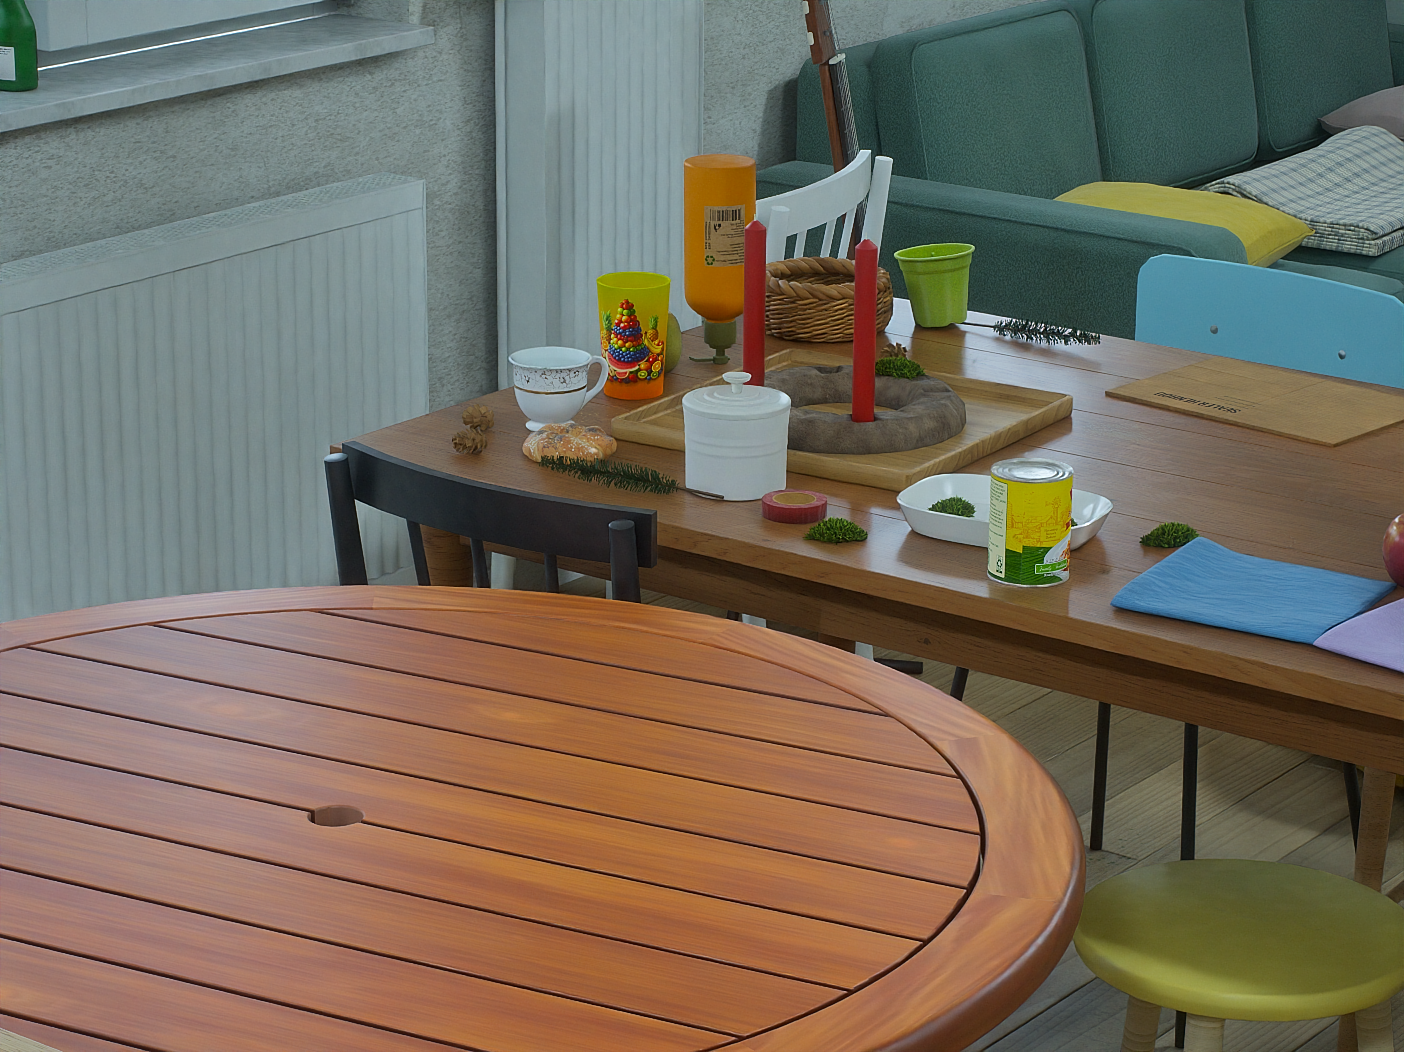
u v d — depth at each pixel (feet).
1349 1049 13.058
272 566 16.339
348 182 16.570
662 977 8.202
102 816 9.101
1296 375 13.247
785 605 11.618
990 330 13.905
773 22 19.261
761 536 11.390
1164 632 10.534
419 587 10.854
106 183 15.538
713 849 8.923
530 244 17.516
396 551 17.001
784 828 9.056
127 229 15.690
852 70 19.038
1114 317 17.807
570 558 12.127
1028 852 8.918
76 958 8.278
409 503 11.357
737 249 13.172
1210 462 12.211
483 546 11.236
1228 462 12.212
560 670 10.160
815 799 9.245
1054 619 10.699
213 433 15.865
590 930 8.451
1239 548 11.305
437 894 8.645
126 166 15.615
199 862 8.822
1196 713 10.769
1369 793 12.775
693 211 13.157
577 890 8.674
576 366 12.378
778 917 8.528
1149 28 20.574
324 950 8.331
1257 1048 13.466
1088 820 15.606
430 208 17.288
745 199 13.140
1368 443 12.445
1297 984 10.483
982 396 12.906
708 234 13.147
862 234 16.139
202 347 15.689
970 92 19.134
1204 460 12.233
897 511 11.653
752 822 9.093
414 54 16.989
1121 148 20.453
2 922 8.469
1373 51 22.724
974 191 18.498
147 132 15.678
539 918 8.513
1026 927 8.482
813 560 11.193
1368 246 19.535
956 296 13.856
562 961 8.282
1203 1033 10.558
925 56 18.962
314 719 9.774
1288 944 10.753
